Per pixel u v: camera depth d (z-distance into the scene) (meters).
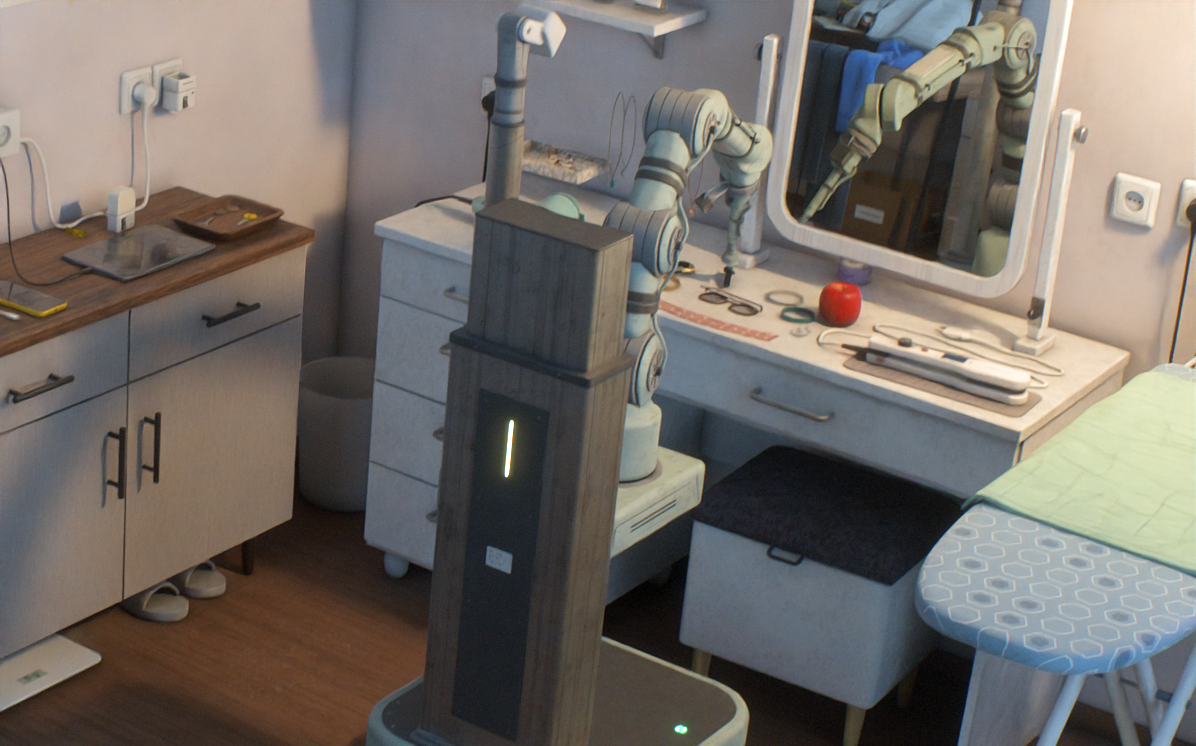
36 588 4.476
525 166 4.901
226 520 4.848
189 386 4.646
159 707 4.570
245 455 4.835
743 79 4.700
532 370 3.645
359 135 5.388
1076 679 3.704
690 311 4.385
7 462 4.324
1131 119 4.178
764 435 4.829
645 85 4.856
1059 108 4.267
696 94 3.886
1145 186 4.179
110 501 4.565
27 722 4.506
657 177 3.845
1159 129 4.146
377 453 4.945
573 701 3.829
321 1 5.206
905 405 4.081
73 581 4.549
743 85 4.704
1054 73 4.105
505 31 3.707
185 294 4.562
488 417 3.722
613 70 4.899
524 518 3.726
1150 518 3.417
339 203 5.448
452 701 3.920
